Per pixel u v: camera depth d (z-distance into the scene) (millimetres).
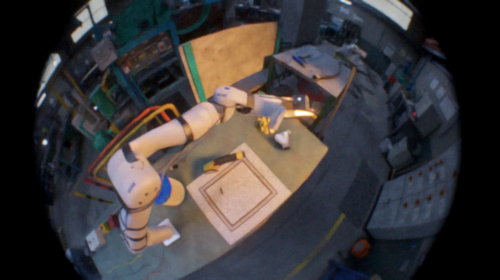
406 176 887
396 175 1414
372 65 3529
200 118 291
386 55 2602
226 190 697
